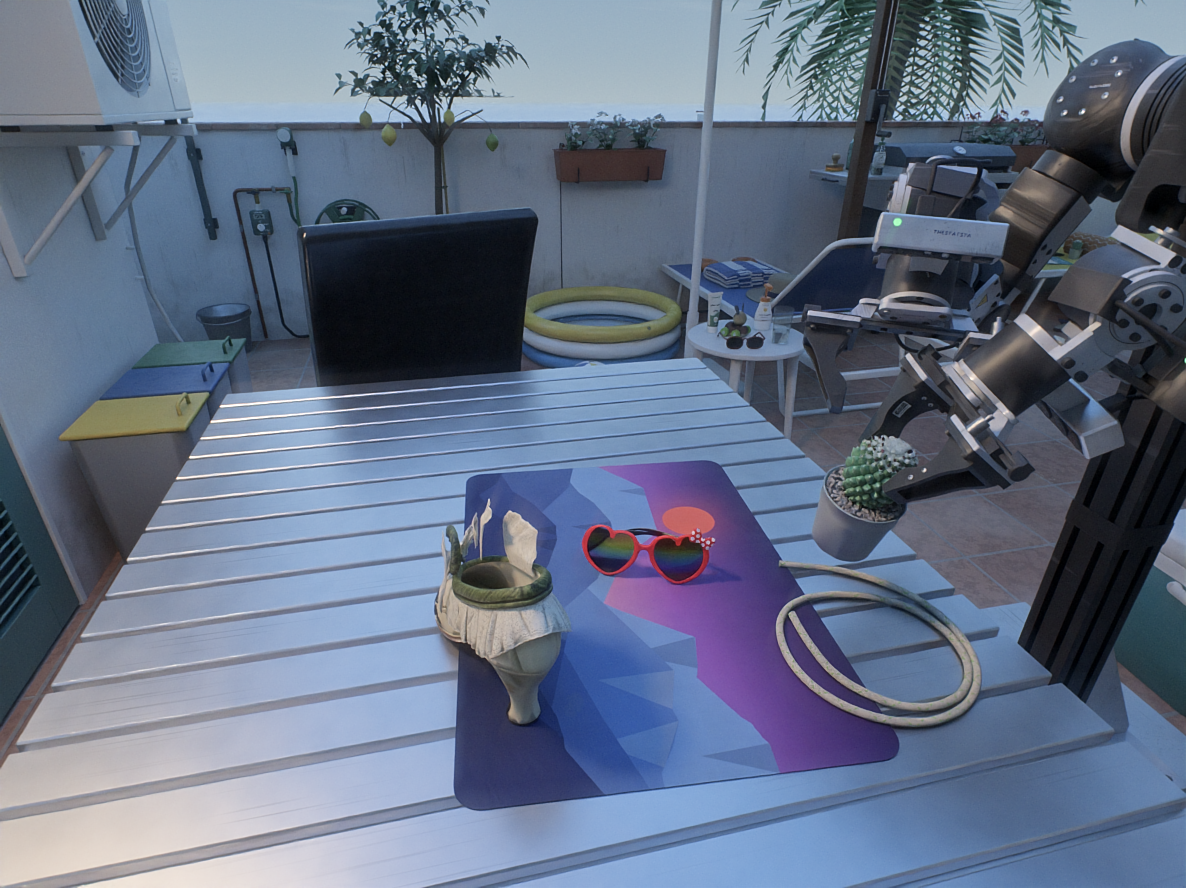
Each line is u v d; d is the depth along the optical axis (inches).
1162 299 16.82
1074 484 93.44
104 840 17.16
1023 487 92.67
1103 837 17.36
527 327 132.73
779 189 158.09
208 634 23.79
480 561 22.11
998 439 18.47
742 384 119.53
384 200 140.52
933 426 109.96
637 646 23.28
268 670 22.30
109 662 22.58
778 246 164.49
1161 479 25.56
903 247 20.50
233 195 133.04
